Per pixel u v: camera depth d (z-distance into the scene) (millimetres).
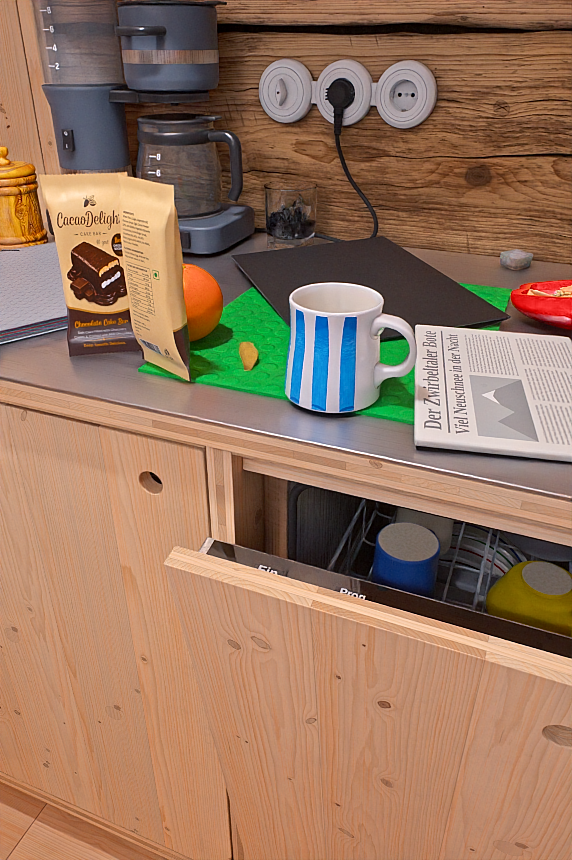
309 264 910
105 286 645
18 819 1179
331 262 915
